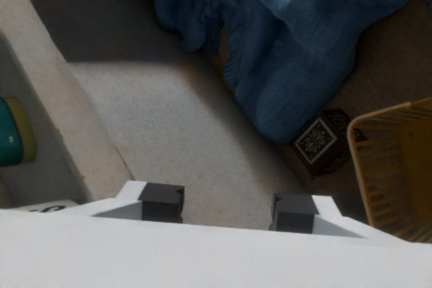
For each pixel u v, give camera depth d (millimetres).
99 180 330
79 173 327
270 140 704
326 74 594
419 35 546
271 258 74
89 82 610
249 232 83
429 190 552
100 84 618
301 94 624
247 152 670
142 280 65
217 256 73
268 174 660
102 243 74
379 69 582
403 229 536
